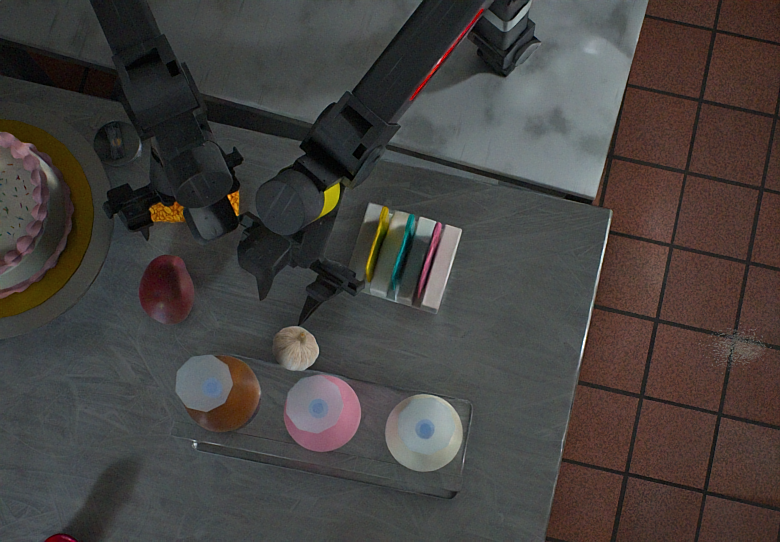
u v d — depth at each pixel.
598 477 2.474
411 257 1.590
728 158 2.578
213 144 1.292
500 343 1.616
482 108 1.690
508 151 1.680
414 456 1.341
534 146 1.680
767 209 2.560
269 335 1.621
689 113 2.595
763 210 2.559
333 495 1.587
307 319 1.624
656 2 2.635
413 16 1.284
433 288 1.583
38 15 1.718
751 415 2.491
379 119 1.300
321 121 1.316
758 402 2.495
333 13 1.714
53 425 1.605
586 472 2.476
